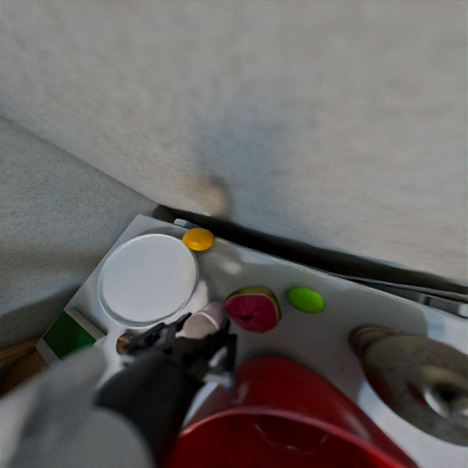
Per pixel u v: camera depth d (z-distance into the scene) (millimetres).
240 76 70
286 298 252
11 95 156
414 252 199
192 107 95
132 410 74
